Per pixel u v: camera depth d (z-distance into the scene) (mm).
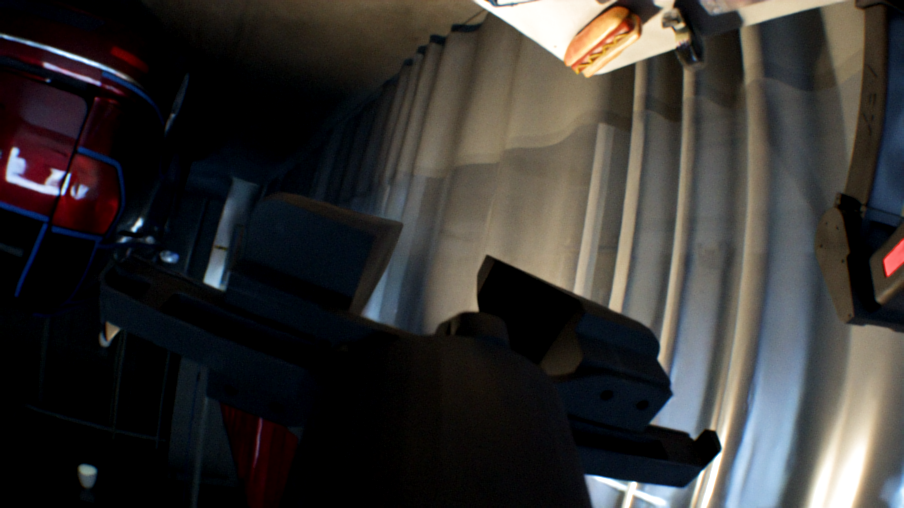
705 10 485
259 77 2541
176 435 7547
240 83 2663
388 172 1808
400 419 61
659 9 515
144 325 83
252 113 3182
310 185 3290
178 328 83
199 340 84
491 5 554
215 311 91
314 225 95
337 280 101
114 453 6846
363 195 2152
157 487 6907
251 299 94
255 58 2298
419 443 57
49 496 4669
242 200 5727
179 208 7768
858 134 284
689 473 108
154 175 2094
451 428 60
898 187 254
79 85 1312
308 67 2334
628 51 628
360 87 2488
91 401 9358
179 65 2050
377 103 2424
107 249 1746
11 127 1139
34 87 1188
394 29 1853
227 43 2152
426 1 1619
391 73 2263
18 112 1153
